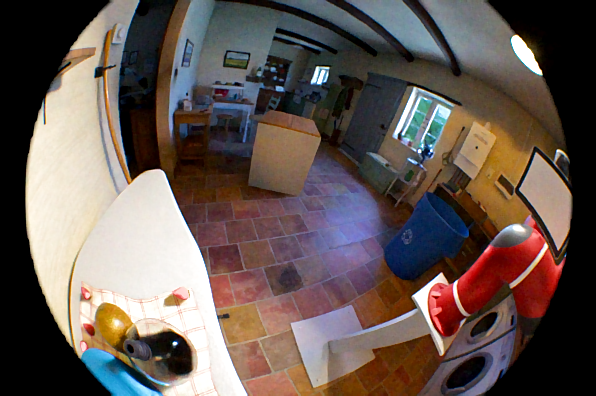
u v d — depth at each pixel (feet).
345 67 11.380
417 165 6.889
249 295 3.226
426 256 3.762
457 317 0.759
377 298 3.862
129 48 3.029
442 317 0.890
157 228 0.931
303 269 4.168
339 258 4.756
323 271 4.266
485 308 2.244
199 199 4.976
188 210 4.482
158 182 1.265
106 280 0.455
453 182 5.855
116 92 0.949
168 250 0.853
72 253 0.377
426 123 7.299
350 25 5.721
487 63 1.743
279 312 3.097
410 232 4.268
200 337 0.541
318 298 3.593
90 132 0.669
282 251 4.450
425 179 7.465
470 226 4.778
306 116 14.190
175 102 4.213
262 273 3.766
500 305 1.556
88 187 0.762
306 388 1.736
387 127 9.164
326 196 7.191
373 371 2.099
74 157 0.473
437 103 6.328
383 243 5.777
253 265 3.862
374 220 6.795
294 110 16.449
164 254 0.819
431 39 3.289
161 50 2.318
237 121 10.134
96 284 0.379
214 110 8.926
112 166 1.276
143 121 3.789
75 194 0.532
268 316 2.958
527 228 0.307
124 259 0.638
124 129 5.350
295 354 2.378
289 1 4.274
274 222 5.213
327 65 13.261
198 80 7.147
